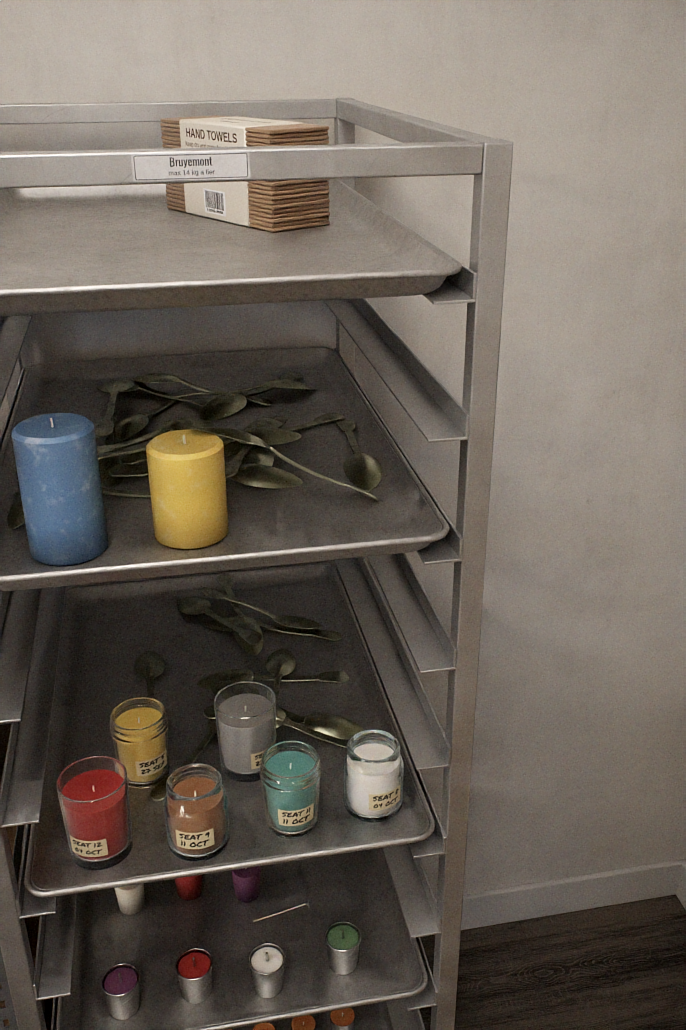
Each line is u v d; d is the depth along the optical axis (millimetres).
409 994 1219
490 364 877
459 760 1069
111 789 1093
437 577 1822
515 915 2238
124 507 1057
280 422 1248
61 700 1371
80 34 1335
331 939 1263
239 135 1109
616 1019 2024
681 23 1482
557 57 1468
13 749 1084
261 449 1166
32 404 1342
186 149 761
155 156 750
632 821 2201
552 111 1500
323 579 1676
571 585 1889
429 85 1450
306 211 1134
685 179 1587
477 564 965
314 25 1386
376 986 1254
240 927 1338
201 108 1326
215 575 1655
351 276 819
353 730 1303
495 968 2136
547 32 1450
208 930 1334
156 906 1371
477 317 855
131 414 1318
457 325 1618
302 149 769
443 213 1535
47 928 1187
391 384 1040
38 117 1293
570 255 1604
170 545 969
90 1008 1227
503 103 1481
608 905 2286
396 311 1588
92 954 1299
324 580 1674
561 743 2059
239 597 1630
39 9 1313
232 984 1257
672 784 2175
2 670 1012
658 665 2019
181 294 809
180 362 1483
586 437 1756
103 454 1105
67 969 1134
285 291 826
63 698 1377
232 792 1209
